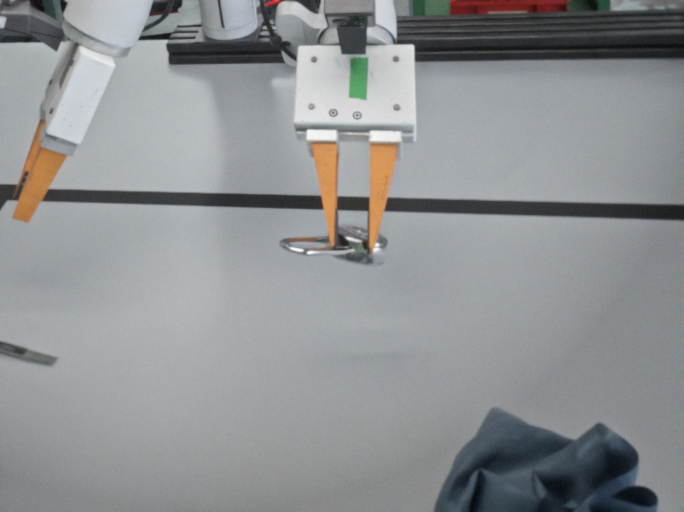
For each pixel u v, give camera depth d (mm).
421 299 828
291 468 676
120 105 1280
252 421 722
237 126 1178
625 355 735
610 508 525
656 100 1100
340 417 714
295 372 765
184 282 896
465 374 738
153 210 1022
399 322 804
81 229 1005
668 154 991
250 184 1045
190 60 1374
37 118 1277
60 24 791
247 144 1131
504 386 721
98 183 1092
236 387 758
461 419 697
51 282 924
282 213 983
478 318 796
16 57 1497
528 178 983
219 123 1192
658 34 1184
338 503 643
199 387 763
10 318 879
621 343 747
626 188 943
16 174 1138
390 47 765
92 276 924
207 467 687
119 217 1017
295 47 818
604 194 939
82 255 960
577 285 818
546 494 579
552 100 1133
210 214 999
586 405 694
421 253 889
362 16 697
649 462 641
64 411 758
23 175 842
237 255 925
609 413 684
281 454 689
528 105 1130
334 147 721
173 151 1139
